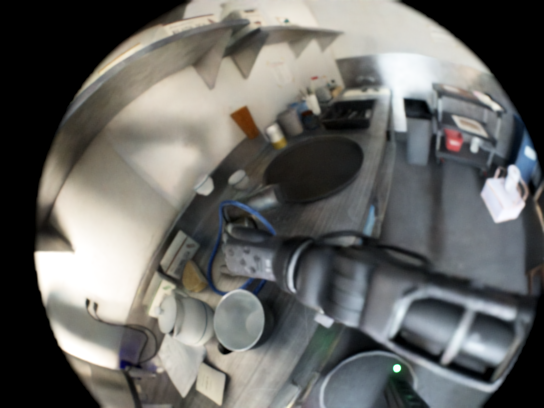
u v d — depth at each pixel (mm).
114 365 310
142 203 454
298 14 581
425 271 94
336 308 127
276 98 814
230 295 321
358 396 559
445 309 69
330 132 717
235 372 287
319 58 992
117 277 397
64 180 154
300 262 159
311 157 573
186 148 538
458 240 916
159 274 485
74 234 232
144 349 419
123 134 312
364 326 107
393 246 125
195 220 626
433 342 70
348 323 123
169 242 549
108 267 364
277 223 471
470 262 791
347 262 124
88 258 289
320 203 447
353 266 120
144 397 266
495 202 724
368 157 471
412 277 86
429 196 1207
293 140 717
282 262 162
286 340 297
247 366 289
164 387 301
